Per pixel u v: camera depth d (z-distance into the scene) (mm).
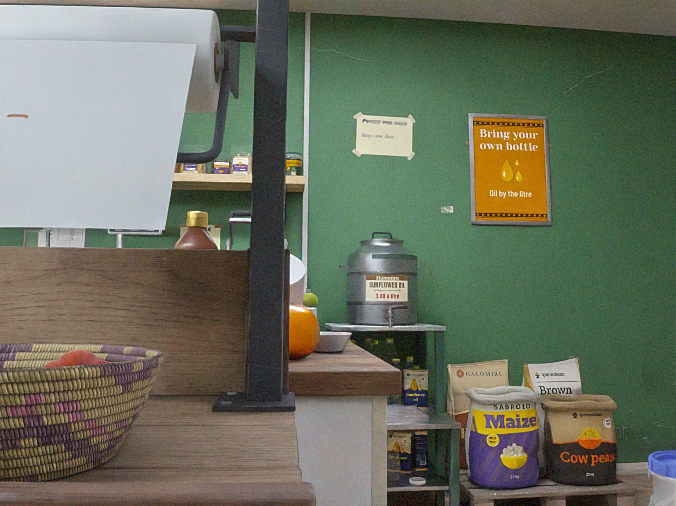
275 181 547
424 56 3097
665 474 2193
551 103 3134
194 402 544
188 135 2948
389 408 2500
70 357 311
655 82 3202
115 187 402
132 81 430
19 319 573
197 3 2968
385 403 655
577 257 3062
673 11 2962
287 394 568
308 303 2318
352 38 3072
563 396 2629
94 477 303
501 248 3030
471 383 2757
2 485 199
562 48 3172
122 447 368
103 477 303
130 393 317
